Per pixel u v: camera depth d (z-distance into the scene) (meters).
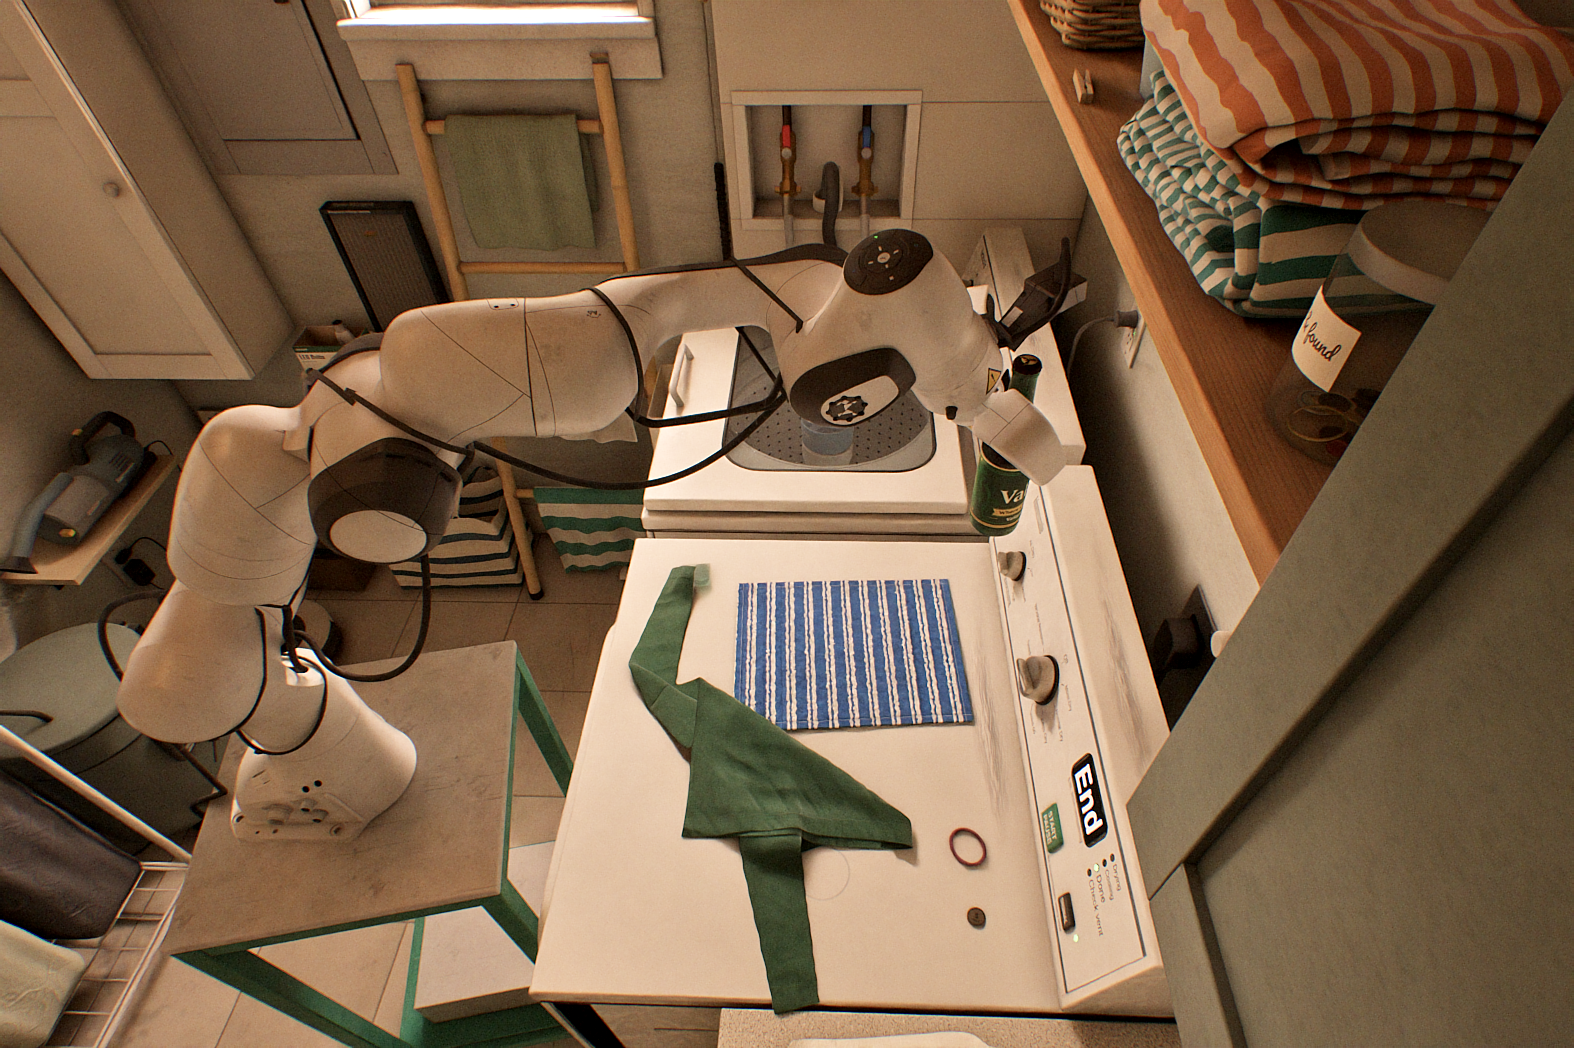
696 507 1.373
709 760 1.064
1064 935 0.892
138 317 1.839
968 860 0.986
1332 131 0.493
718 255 1.916
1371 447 0.259
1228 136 0.518
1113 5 0.980
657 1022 0.970
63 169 1.594
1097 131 0.827
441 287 1.973
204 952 0.978
